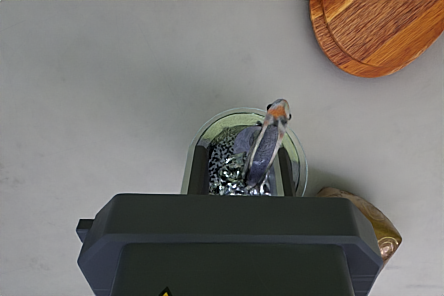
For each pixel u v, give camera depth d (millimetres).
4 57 272
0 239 339
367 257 144
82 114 295
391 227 294
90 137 304
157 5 265
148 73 285
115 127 302
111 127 301
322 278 126
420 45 272
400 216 361
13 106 288
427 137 326
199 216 136
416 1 258
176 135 308
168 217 134
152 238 129
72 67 279
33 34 267
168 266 124
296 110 307
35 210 329
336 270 129
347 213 143
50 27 266
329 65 292
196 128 307
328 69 294
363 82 300
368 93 305
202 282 121
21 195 322
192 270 124
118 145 308
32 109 290
